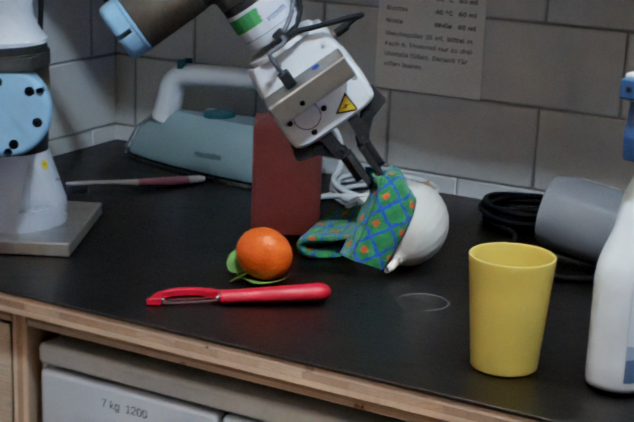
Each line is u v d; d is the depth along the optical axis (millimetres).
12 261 1426
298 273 1423
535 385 1150
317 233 1479
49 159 1501
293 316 1294
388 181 1402
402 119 1783
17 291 1334
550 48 1664
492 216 1616
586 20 1635
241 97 1896
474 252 1181
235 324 1267
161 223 1586
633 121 1080
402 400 1147
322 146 1418
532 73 1683
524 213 1598
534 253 1190
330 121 1399
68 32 1882
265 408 1251
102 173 1809
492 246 1195
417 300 1353
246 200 1701
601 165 1666
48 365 1379
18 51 1320
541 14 1660
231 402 1268
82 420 1362
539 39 1669
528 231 1607
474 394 1126
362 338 1243
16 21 1323
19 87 1318
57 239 1454
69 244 1443
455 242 1556
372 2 1767
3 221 1463
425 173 1787
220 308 1308
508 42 1689
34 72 1338
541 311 1153
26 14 1333
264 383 1240
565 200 1454
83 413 1359
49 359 1368
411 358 1200
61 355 1359
